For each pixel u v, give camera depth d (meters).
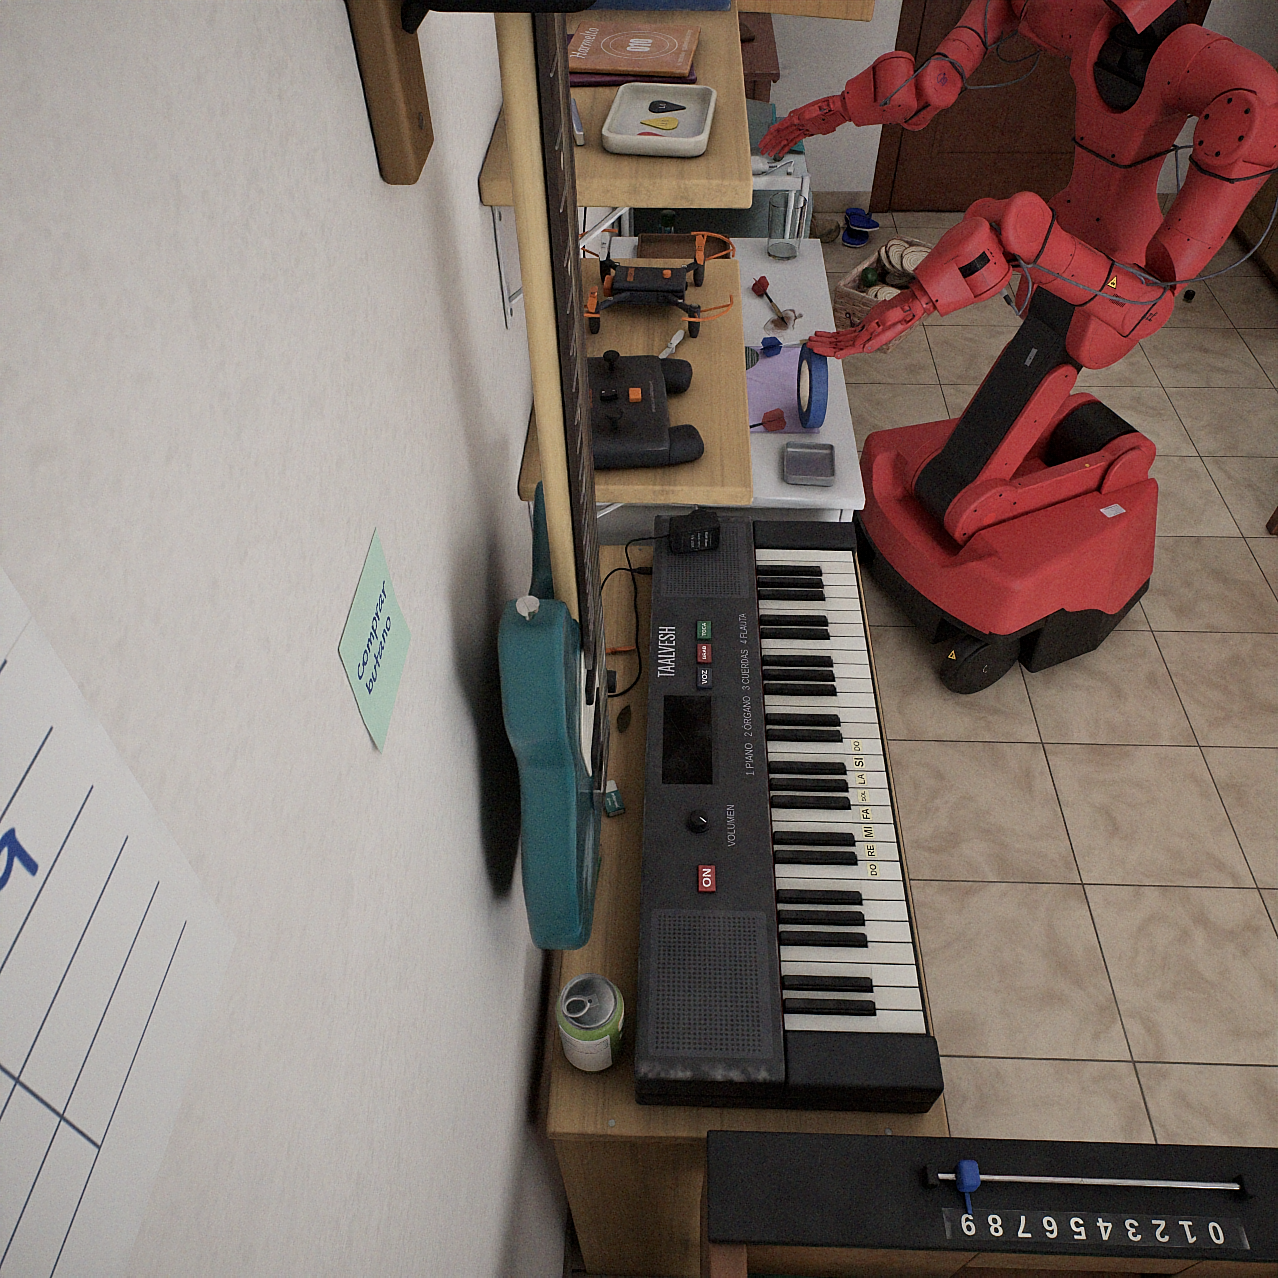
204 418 0.298
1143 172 1.641
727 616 1.321
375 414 0.468
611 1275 1.518
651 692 1.237
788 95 3.507
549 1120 0.989
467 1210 0.727
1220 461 2.803
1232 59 1.396
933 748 2.160
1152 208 1.687
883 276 3.355
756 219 2.311
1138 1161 0.847
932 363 3.132
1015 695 2.255
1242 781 2.100
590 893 0.844
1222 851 1.991
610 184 0.690
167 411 0.276
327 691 0.409
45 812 0.223
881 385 3.055
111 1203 0.253
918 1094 0.941
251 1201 0.343
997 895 1.930
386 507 0.488
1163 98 1.491
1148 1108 1.673
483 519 0.738
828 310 1.836
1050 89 3.470
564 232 0.498
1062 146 3.609
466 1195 0.722
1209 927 1.885
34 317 0.219
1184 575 2.505
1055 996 1.799
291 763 0.372
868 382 3.066
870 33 3.356
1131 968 1.833
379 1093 0.495
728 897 1.054
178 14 0.279
